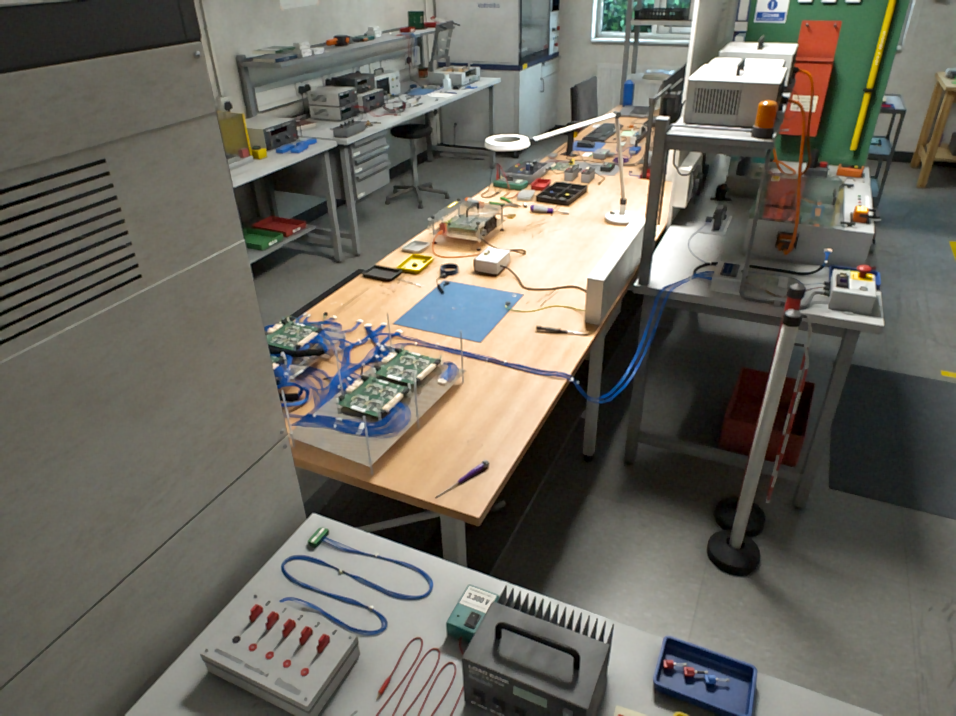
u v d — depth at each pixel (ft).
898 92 19.452
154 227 3.054
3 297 4.379
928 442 8.967
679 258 7.963
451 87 18.415
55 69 2.501
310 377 5.943
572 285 7.361
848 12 9.996
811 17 10.223
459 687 3.400
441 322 6.741
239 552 4.076
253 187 14.769
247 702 3.361
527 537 7.742
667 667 3.418
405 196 18.687
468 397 5.609
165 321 3.212
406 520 5.004
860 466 8.600
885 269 13.720
